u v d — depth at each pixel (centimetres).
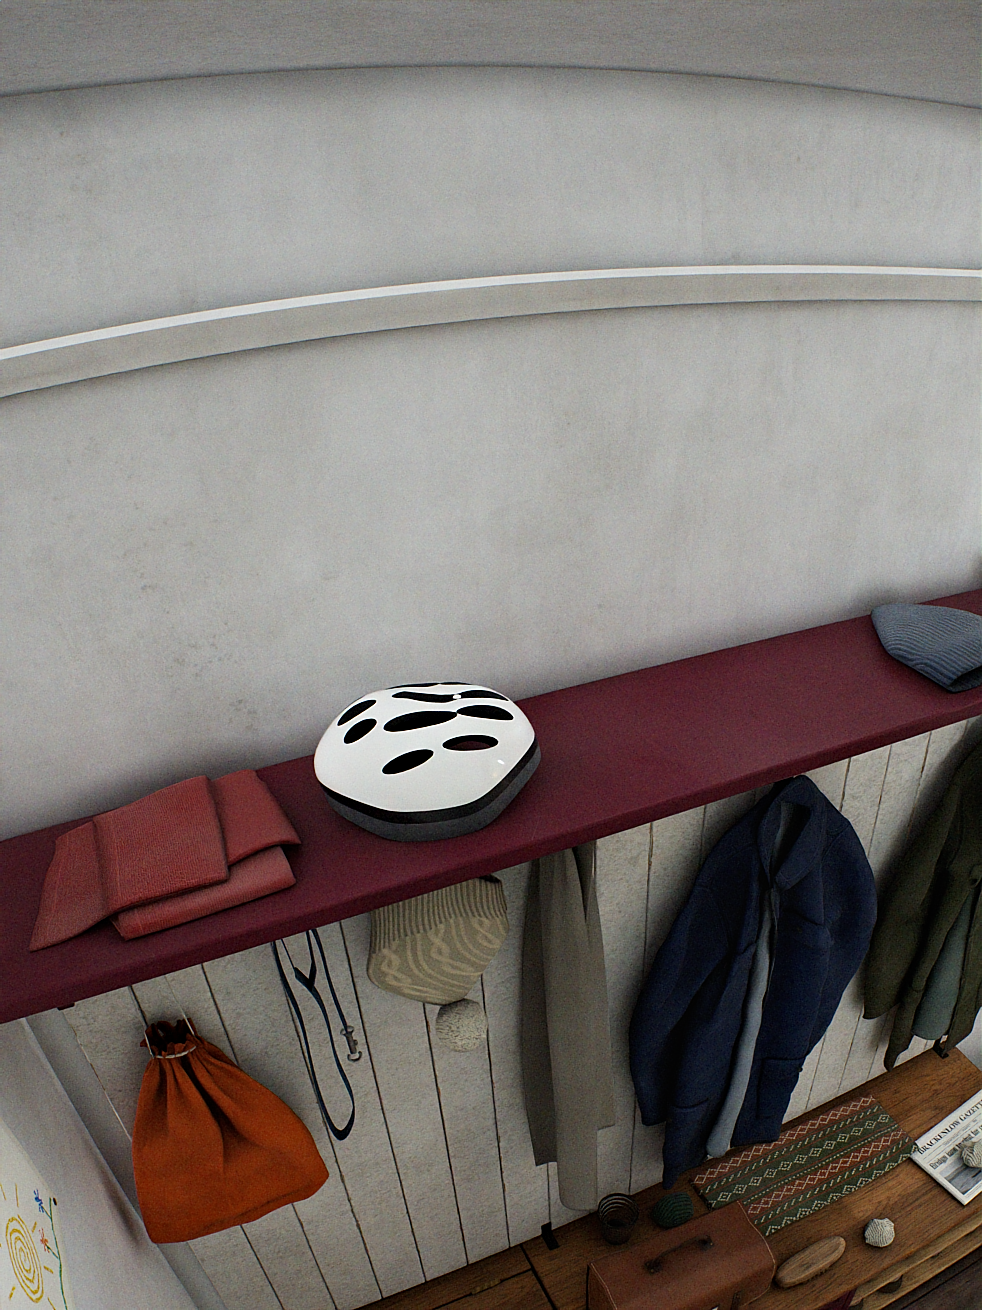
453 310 88.3
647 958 154.4
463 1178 166.1
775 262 100.6
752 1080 181.3
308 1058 124.6
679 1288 155.6
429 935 120.1
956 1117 206.8
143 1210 123.8
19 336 73.7
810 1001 165.2
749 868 142.5
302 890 89.7
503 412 97.7
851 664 123.8
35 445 79.3
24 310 72.7
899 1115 209.7
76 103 65.5
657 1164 193.8
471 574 106.4
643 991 148.9
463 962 125.2
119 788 101.2
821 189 97.7
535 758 100.1
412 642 107.8
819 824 143.1
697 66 78.5
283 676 103.1
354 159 77.6
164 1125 118.5
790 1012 168.4
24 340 74.0
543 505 105.6
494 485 101.8
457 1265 182.4
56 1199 95.1
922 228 105.7
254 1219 134.2
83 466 82.3
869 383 115.2
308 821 98.7
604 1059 149.1
